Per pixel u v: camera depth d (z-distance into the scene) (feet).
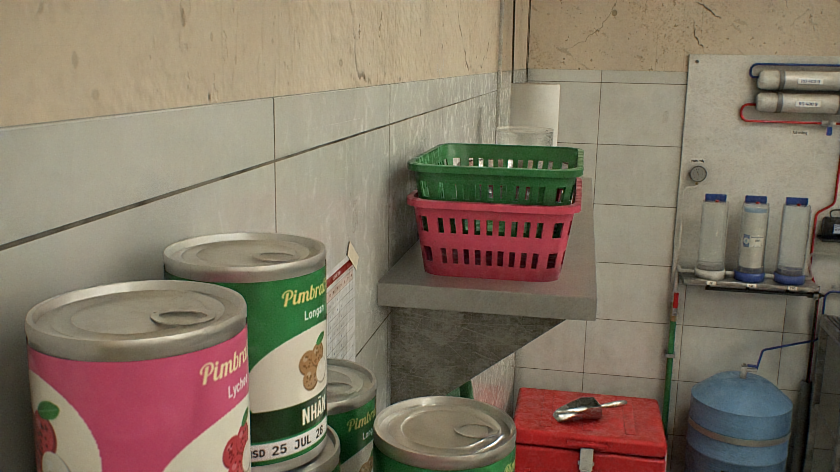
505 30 8.111
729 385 10.637
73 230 1.317
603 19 10.982
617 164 11.310
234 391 1.120
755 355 11.476
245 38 1.968
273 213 2.177
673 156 11.151
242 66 1.960
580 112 11.264
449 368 3.669
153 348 1.017
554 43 11.160
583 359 11.947
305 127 2.389
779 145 10.836
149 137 1.532
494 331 3.596
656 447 10.112
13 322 1.188
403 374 3.716
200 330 1.052
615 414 10.901
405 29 3.681
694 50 10.848
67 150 1.290
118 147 1.431
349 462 1.808
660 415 10.967
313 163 2.479
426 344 3.667
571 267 3.687
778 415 10.333
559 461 10.383
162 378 1.029
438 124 4.583
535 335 3.565
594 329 11.829
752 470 10.429
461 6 5.246
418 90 3.979
